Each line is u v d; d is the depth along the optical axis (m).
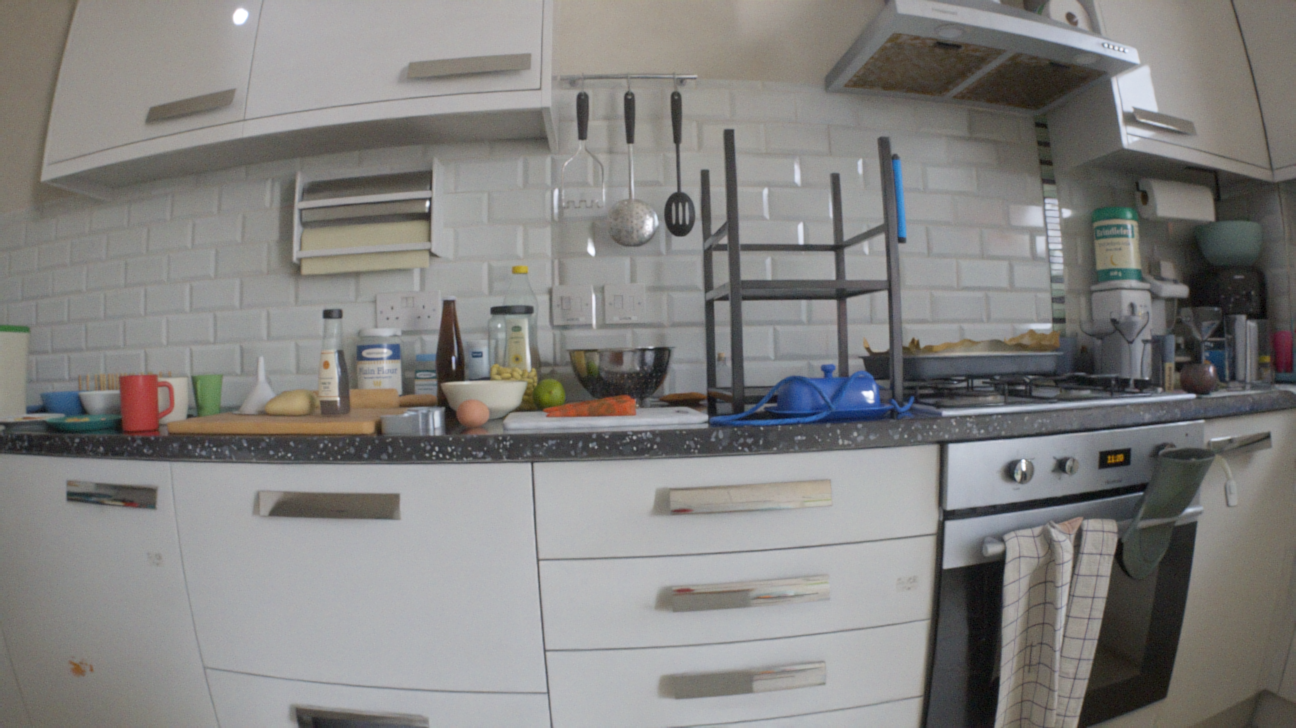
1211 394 1.158
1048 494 1.070
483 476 1.015
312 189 1.460
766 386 1.480
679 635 1.044
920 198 1.650
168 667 0.973
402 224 1.488
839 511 1.059
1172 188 1.521
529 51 1.260
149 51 1.183
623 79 1.588
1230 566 1.143
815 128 1.625
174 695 0.974
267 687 0.991
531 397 1.378
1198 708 1.151
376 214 1.470
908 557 1.071
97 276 1.477
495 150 1.565
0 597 0.930
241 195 1.514
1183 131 1.388
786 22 1.621
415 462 1.026
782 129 1.618
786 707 1.061
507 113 1.390
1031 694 1.021
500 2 1.252
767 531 1.051
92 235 1.477
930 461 1.070
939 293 1.660
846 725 1.071
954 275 1.661
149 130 1.192
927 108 1.647
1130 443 1.084
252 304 1.525
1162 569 1.100
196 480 0.976
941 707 1.064
